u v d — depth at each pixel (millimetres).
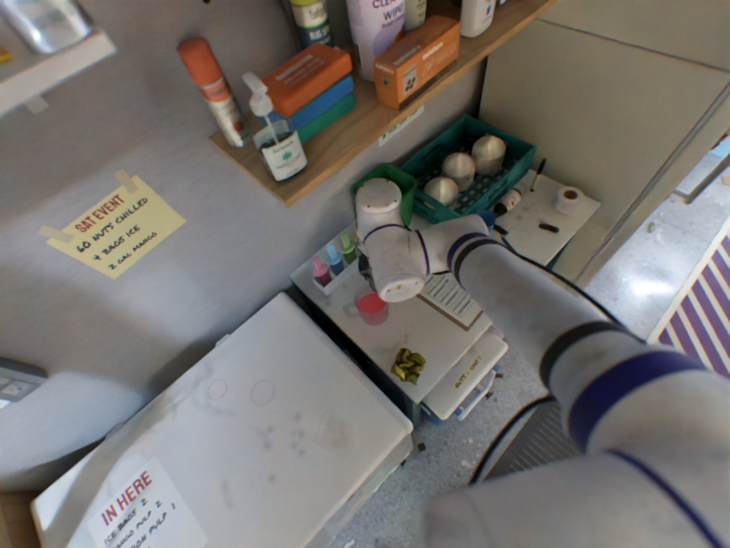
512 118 1244
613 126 1015
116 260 731
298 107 586
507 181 1151
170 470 854
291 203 596
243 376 948
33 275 640
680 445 224
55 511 845
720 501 186
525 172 1229
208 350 1127
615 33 868
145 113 609
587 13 882
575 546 184
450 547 199
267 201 923
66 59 316
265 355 969
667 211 1967
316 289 1134
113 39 523
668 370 267
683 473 203
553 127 1153
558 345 352
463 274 574
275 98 571
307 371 929
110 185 639
